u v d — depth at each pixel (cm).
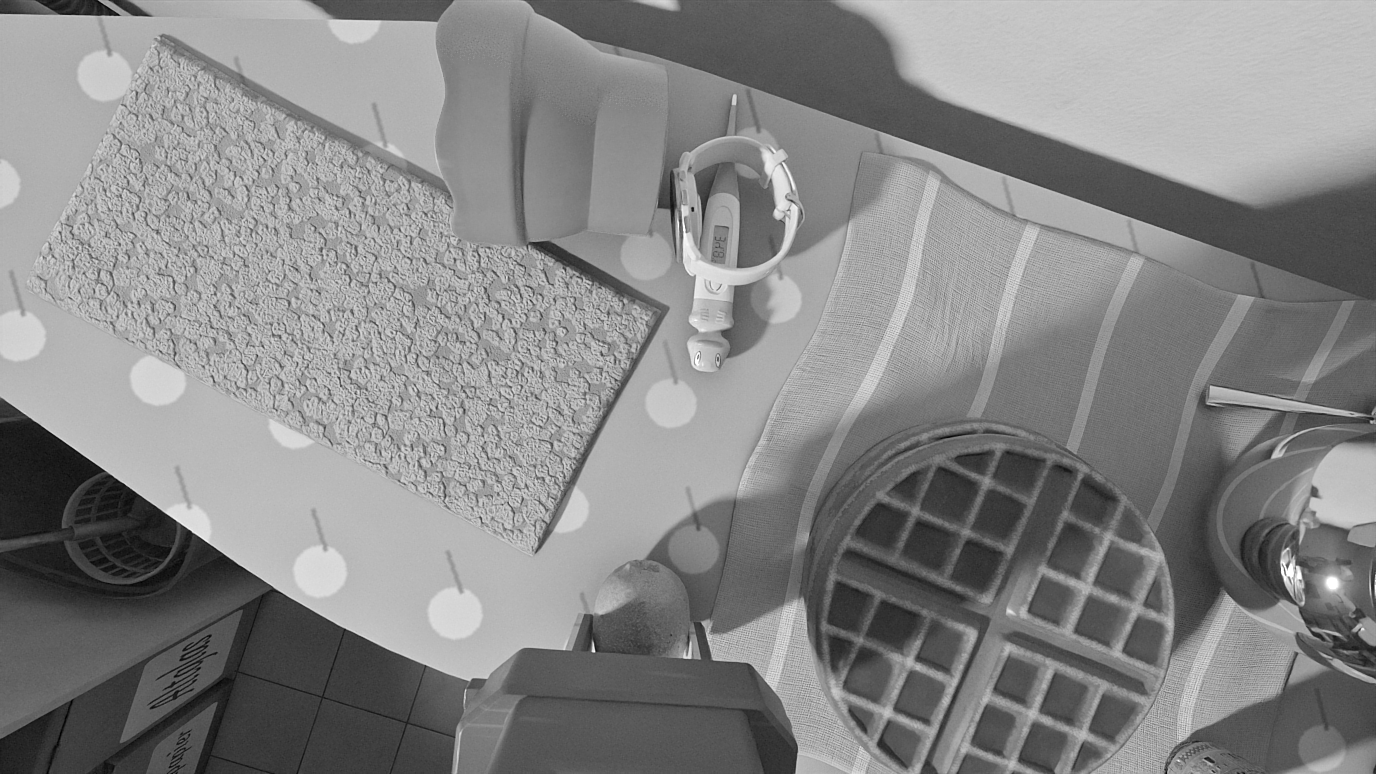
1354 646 20.5
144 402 25.8
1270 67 21.3
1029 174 34.0
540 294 26.0
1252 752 27.3
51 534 77.7
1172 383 27.1
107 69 25.7
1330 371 27.4
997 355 26.9
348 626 26.1
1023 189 26.9
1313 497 21.4
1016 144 31.4
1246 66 21.6
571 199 19.7
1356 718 27.6
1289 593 21.7
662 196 26.4
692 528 26.6
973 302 26.9
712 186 25.8
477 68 16.6
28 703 69.9
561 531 26.4
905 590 23.3
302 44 25.9
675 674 18.3
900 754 23.2
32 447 95.5
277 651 112.8
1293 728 27.5
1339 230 29.7
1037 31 23.2
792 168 26.6
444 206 25.8
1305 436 23.6
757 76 33.1
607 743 15.0
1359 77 20.5
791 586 26.7
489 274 25.9
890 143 26.7
